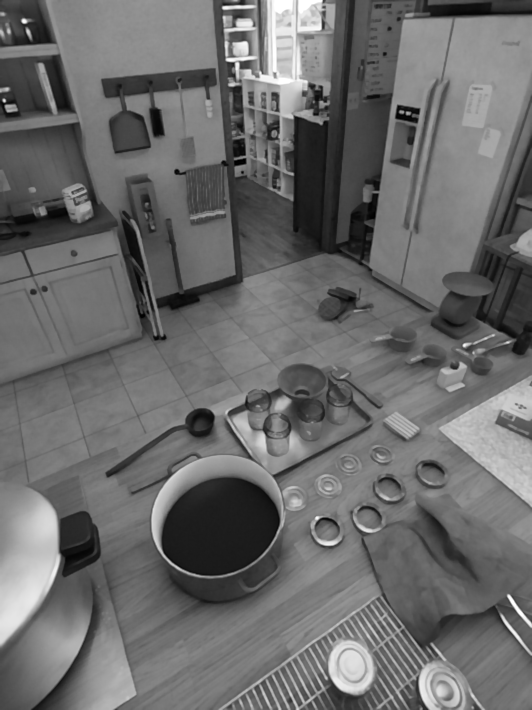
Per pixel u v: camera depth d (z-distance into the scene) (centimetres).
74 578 71.3
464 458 103.5
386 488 97.8
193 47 249.7
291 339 294.1
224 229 325.8
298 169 395.8
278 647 74.0
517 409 106.9
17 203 241.8
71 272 242.8
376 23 297.3
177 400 251.1
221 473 95.3
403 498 95.6
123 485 101.0
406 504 94.5
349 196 370.8
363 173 364.8
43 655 63.7
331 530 90.4
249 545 83.8
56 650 66.3
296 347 286.8
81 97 235.4
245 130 550.9
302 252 400.5
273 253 401.1
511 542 76.1
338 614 77.7
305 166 384.7
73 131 240.8
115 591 82.3
